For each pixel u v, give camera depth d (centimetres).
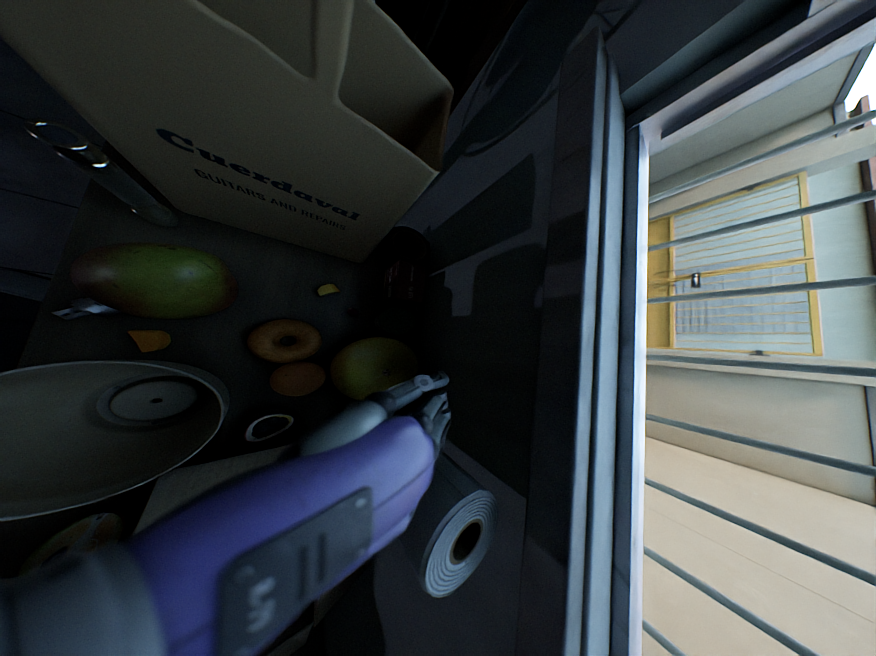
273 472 6.6
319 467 7.0
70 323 20.9
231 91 12.0
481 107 42.7
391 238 37.6
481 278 32.9
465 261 37.4
